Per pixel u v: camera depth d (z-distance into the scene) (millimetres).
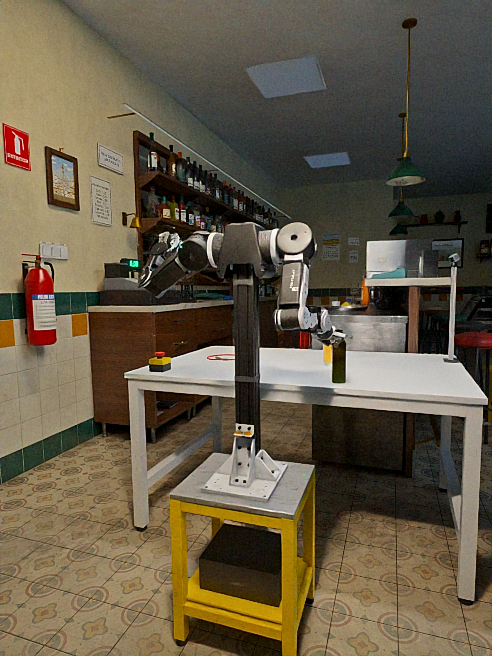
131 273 3146
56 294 2636
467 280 8426
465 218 8326
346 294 7430
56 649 1229
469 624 1301
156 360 1760
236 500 1146
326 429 2431
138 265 3181
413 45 3192
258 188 6539
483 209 8209
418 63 3450
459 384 1473
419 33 3042
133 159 3389
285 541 1086
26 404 2436
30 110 2422
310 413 3515
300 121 4617
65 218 2699
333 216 7369
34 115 2450
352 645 1230
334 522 1876
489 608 1364
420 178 3056
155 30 2967
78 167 2800
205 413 3553
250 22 2891
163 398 3470
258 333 1256
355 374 1666
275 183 7294
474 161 6181
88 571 1570
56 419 2659
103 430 3001
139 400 1768
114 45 3112
